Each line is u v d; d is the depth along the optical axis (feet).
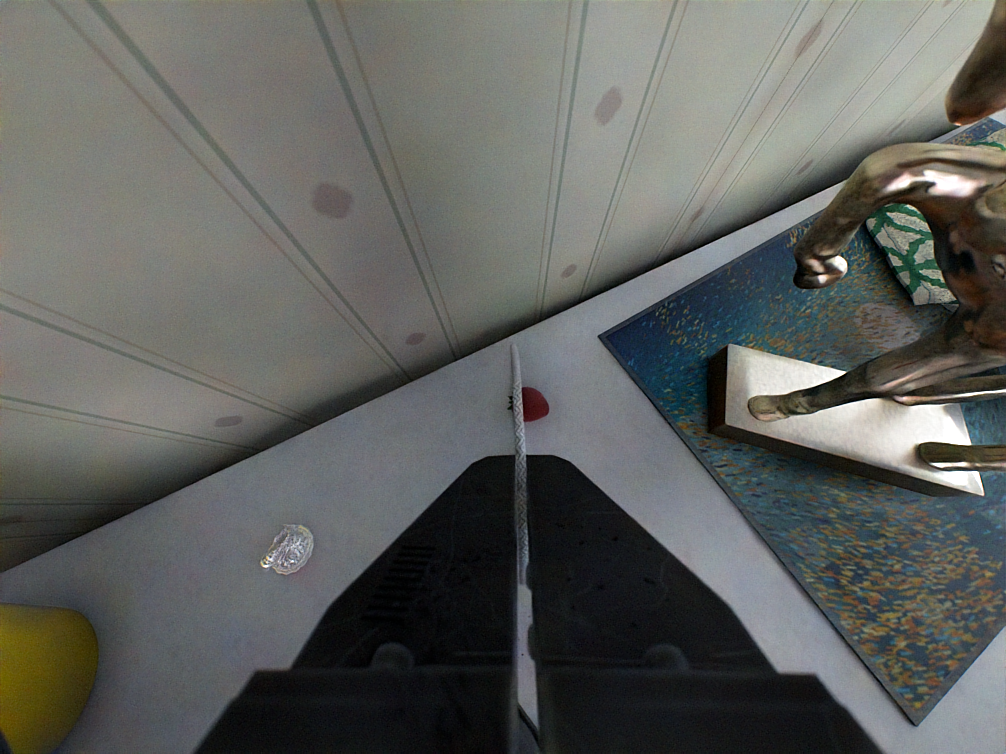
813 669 0.535
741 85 0.549
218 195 0.332
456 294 0.659
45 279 0.321
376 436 0.715
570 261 0.759
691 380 0.748
